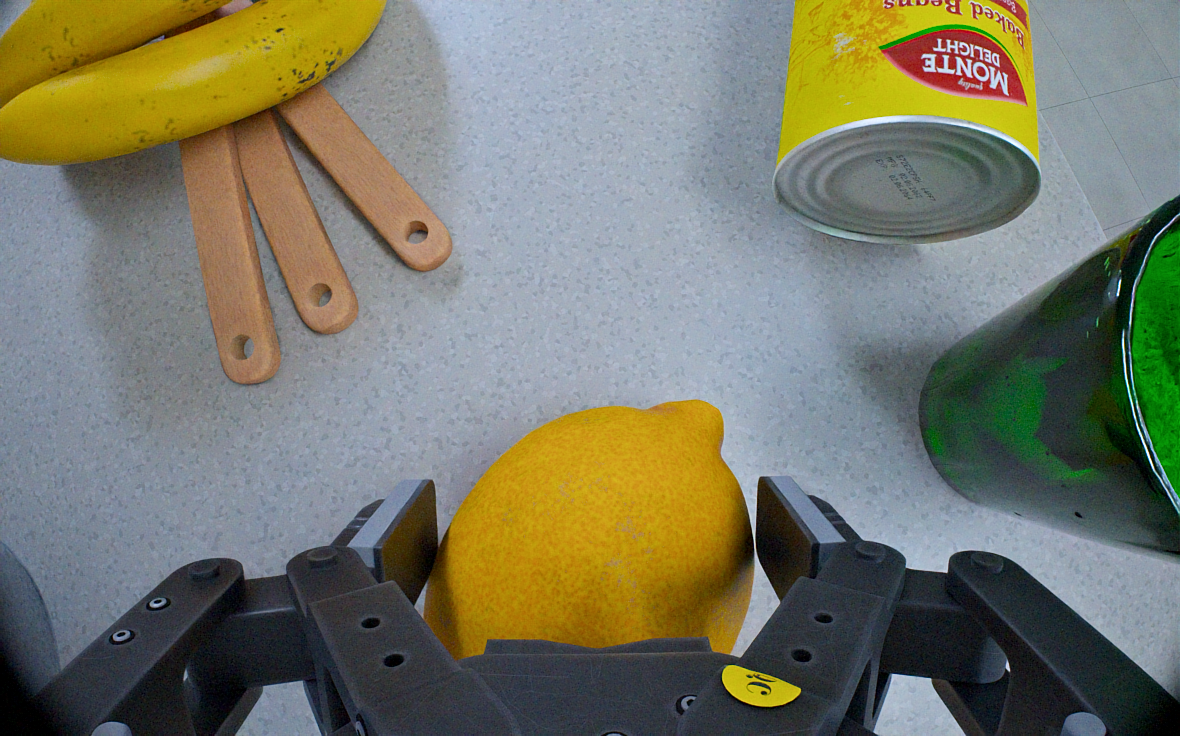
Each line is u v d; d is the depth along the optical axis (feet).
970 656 0.298
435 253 0.655
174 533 0.611
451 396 0.647
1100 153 4.040
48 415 0.642
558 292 0.675
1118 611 0.583
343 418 0.642
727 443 0.634
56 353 0.660
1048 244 0.687
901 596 0.313
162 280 0.682
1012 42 0.483
